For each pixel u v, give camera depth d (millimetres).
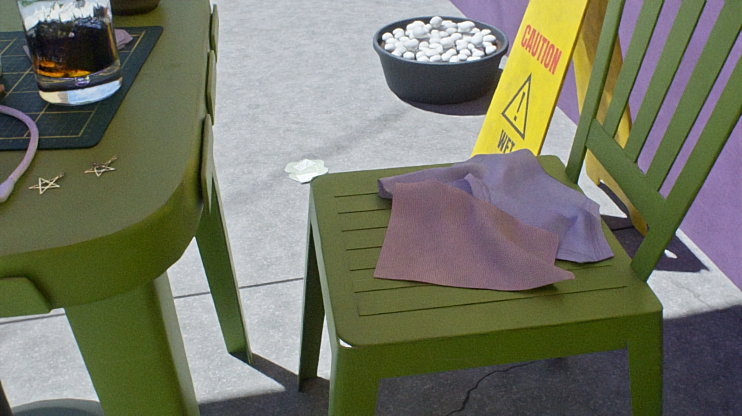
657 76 971
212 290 1409
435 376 1443
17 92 775
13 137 692
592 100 1112
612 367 1453
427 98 2395
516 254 955
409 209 1077
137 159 662
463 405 1381
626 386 1412
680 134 910
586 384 1418
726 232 1657
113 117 728
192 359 1486
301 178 2035
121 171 643
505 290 938
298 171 2067
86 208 598
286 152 2165
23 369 1463
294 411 1374
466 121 2311
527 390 1409
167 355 661
